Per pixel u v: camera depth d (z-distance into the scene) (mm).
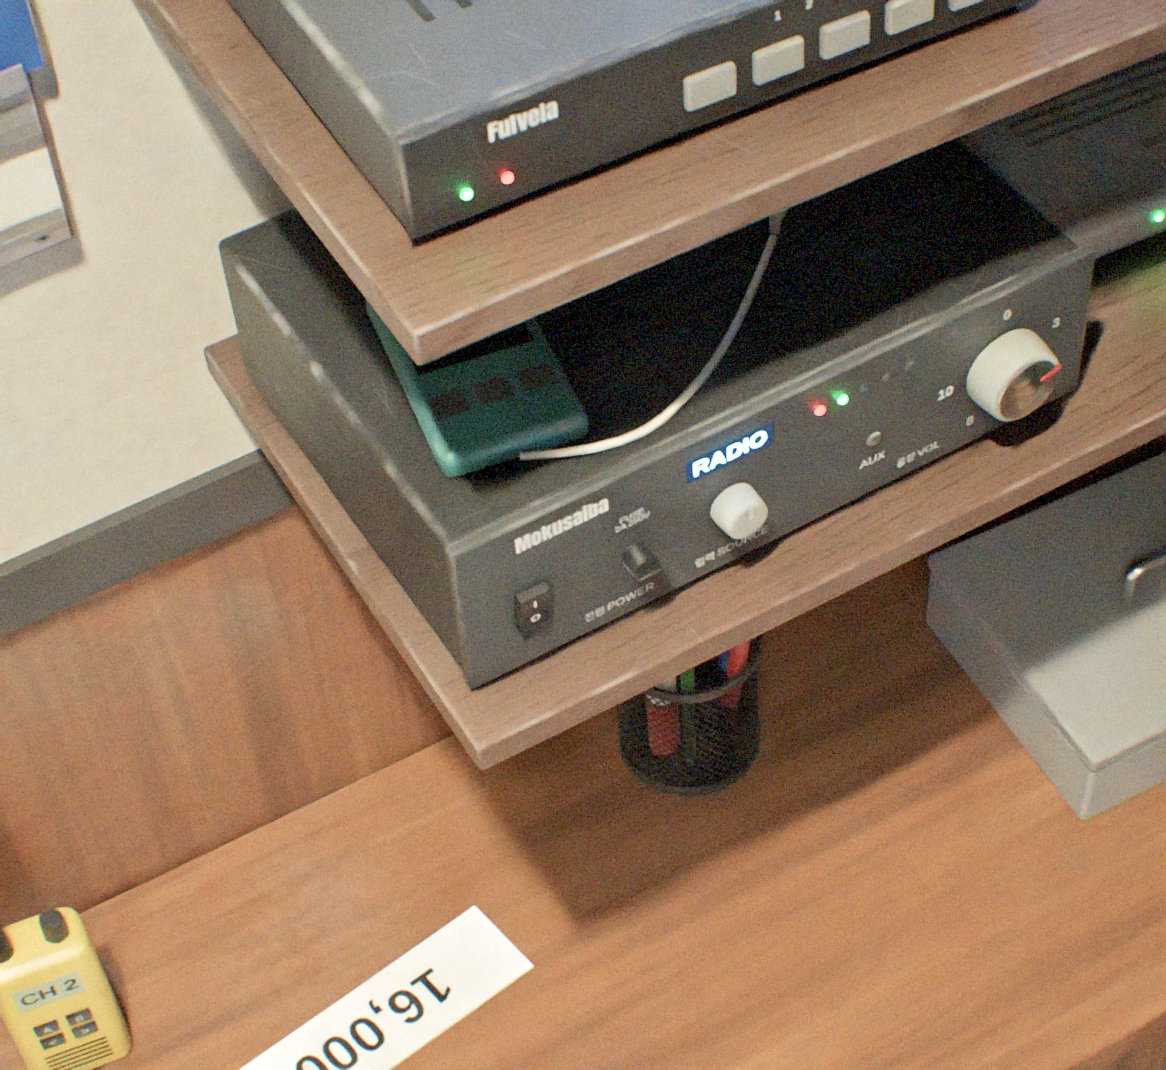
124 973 1301
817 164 806
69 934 1186
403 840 1351
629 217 791
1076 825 1333
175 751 1281
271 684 1285
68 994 1199
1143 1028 1252
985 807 1345
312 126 832
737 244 988
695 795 1359
